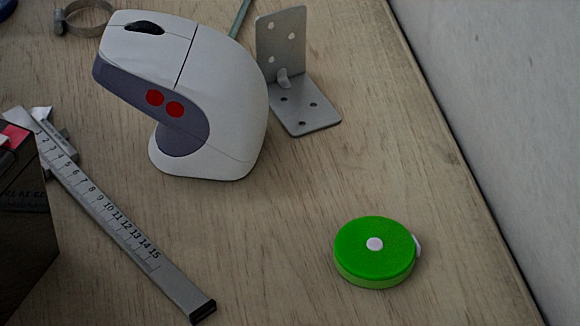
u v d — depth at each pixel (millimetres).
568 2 489
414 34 751
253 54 730
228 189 616
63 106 665
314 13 779
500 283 572
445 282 570
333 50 742
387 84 714
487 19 600
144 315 531
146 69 575
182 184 616
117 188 608
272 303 547
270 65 692
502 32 578
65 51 715
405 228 588
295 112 678
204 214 597
